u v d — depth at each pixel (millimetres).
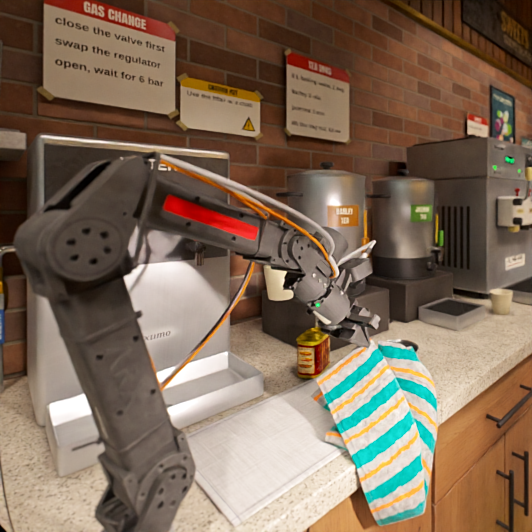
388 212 1272
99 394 327
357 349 642
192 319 801
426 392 641
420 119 1934
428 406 632
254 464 538
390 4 1754
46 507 459
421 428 612
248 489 491
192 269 802
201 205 405
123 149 710
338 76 1494
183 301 788
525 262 1706
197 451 567
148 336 739
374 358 642
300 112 1360
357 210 1047
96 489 494
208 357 816
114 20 946
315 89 1410
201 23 1127
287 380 802
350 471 534
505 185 1552
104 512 373
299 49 1387
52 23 858
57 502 469
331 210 999
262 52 1276
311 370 802
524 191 1699
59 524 434
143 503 350
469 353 944
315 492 490
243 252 478
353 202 1034
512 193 1603
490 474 896
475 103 2361
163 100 1027
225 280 855
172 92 1044
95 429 616
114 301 334
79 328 313
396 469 552
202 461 545
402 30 1830
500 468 936
